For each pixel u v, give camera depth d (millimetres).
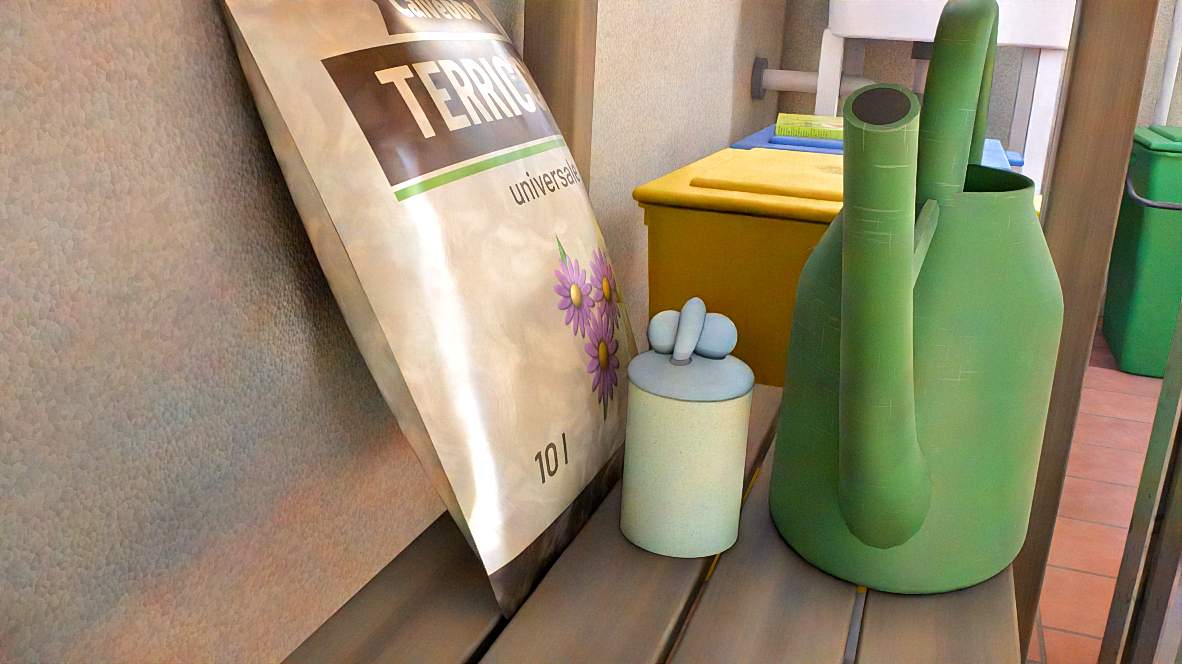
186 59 462
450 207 489
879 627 494
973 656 474
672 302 884
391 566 528
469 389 484
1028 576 749
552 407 521
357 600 496
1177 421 555
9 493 403
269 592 587
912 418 396
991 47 597
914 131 275
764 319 859
